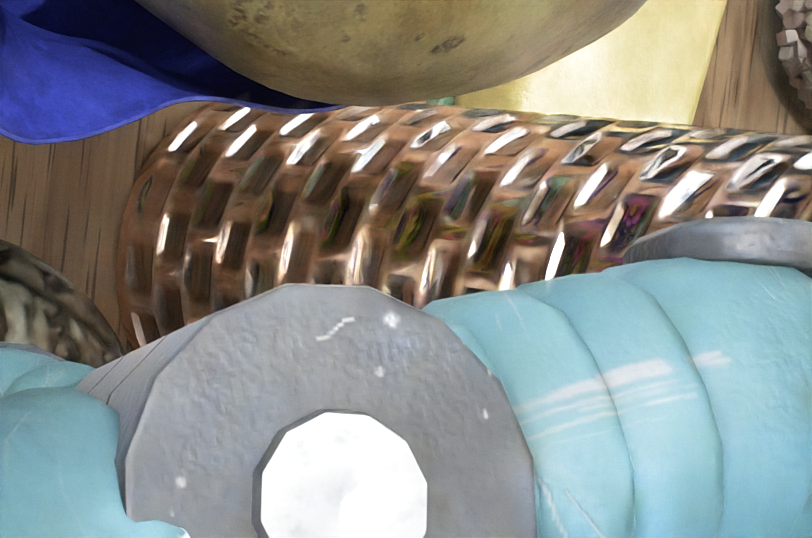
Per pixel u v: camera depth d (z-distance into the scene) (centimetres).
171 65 36.3
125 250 43.5
